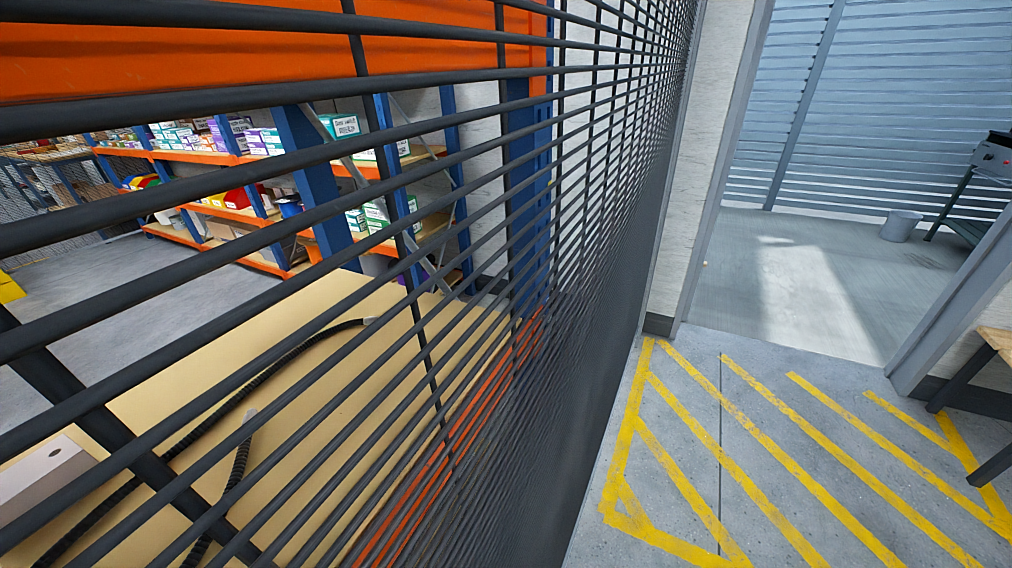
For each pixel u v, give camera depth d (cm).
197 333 6.2
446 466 16.7
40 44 9.1
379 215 175.4
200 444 38.1
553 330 28.9
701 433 137.9
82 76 9.9
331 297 63.2
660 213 148.4
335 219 71.1
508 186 16.8
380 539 13.0
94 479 5.2
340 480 10.1
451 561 19.6
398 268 10.6
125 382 5.3
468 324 54.7
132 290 5.2
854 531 104.7
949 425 132.6
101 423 5.4
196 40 12.1
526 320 22.2
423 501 15.3
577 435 57.8
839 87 268.4
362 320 54.8
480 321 16.3
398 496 13.2
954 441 126.8
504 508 27.6
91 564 5.3
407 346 50.9
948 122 249.3
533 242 20.3
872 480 117.3
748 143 315.8
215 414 40.3
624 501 117.8
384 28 8.2
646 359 174.8
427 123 10.4
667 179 140.2
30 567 27.1
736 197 342.7
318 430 39.2
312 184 64.9
